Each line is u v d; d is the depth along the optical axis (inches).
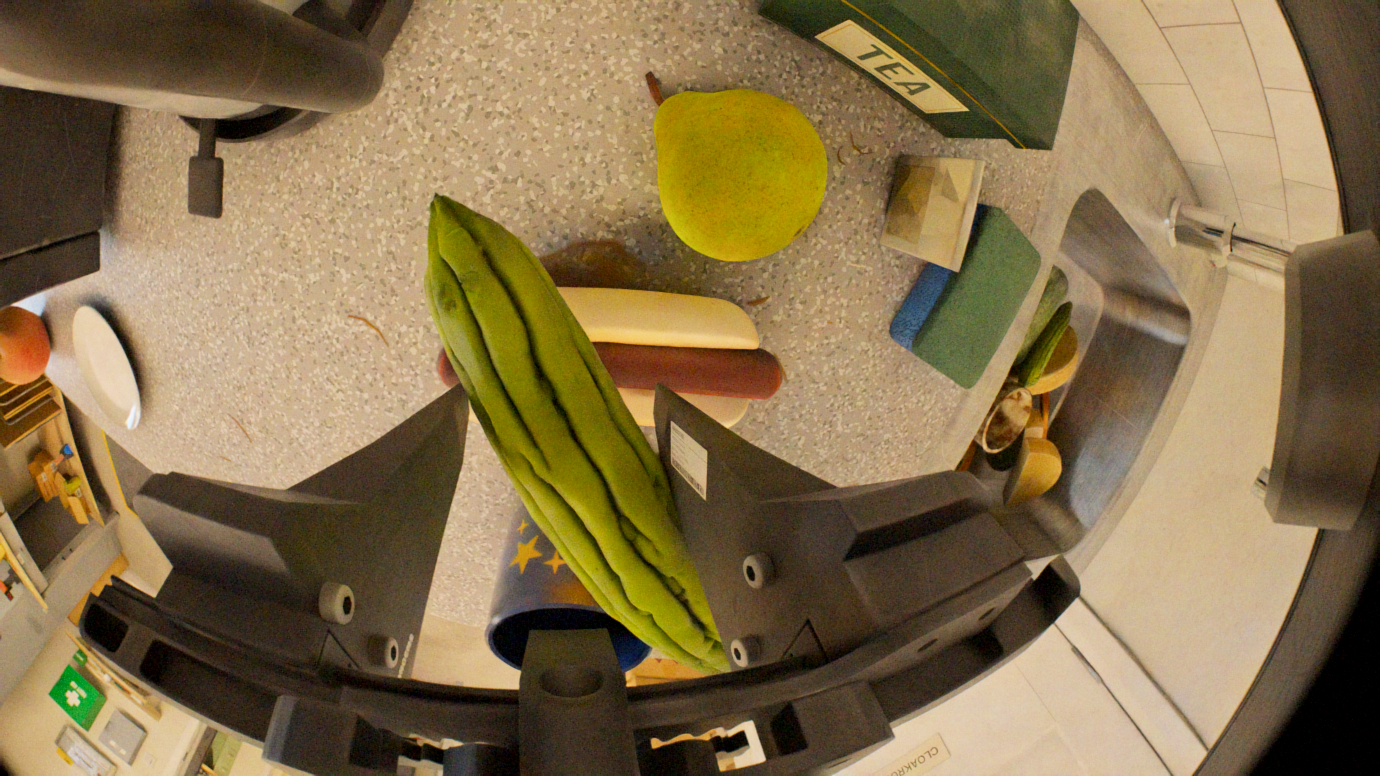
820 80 8.21
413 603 2.75
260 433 9.14
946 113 7.50
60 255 5.48
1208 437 10.87
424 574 3.03
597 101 8.06
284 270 8.29
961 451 10.70
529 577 7.05
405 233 8.34
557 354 3.89
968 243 8.16
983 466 19.87
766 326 9.30
